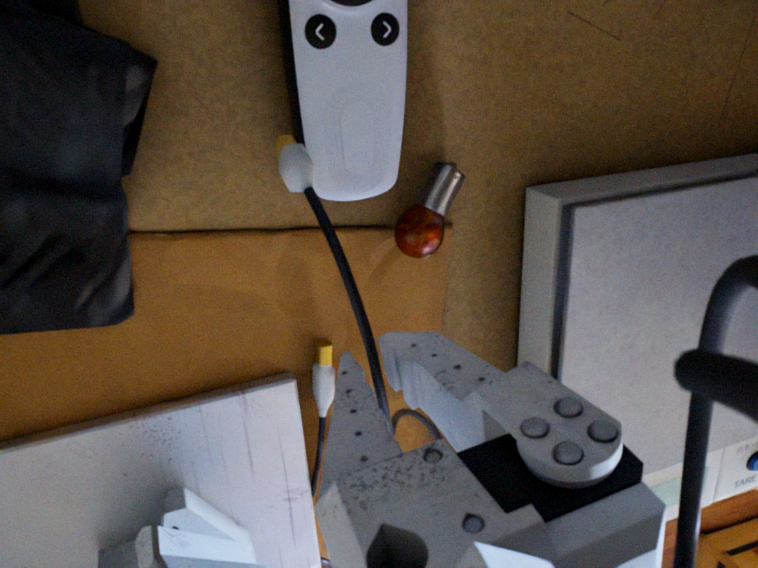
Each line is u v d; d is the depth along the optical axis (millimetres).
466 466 141
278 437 302
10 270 238
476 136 297
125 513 287
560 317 345
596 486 130
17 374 258
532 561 106
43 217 240
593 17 297
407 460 140
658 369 341
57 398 268
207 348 284
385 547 129
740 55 337
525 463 138
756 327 359
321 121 247
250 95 254
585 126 317
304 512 324
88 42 197
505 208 317
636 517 123
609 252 299
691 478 111
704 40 325
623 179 317
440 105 285
